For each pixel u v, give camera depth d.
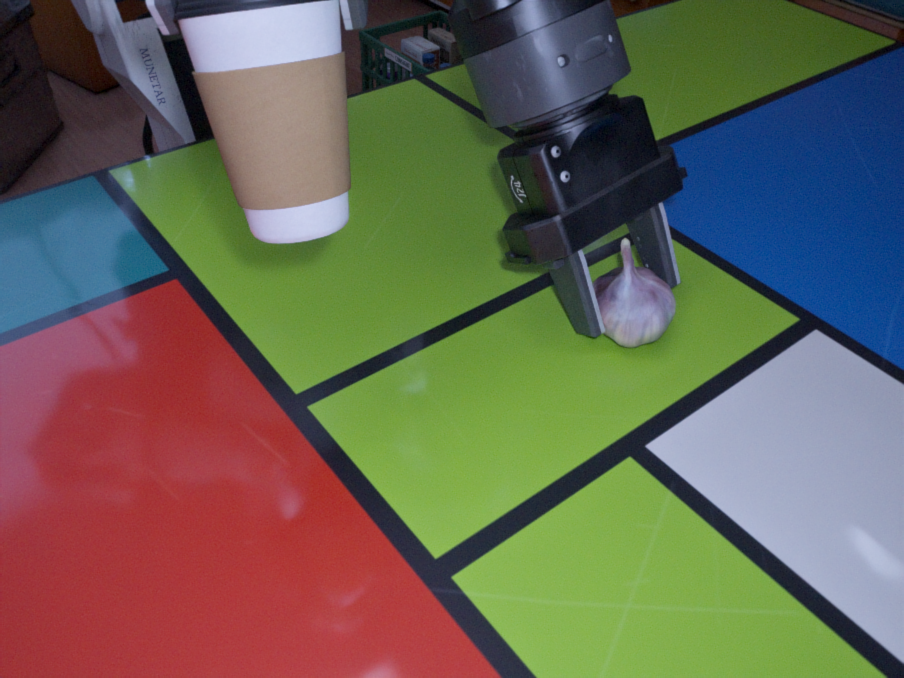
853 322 0.531
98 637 0.353
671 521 0.409
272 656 0.350
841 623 0.370
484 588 0.378
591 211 0.452
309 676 0.344
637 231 0.509
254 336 0.502
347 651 0.353
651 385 0.481
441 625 0.363
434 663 0.350
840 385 0.486
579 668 0.350
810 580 0.386
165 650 0.350
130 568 0.379
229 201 0.614
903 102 0.784
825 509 0.418
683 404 0.471
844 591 0.382
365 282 0.546
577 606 0.372
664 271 0.507
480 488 0.421
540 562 0.389
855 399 0.478
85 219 0.591
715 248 0.589
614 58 0.427
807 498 0.422
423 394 0.470
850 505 0.420
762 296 0.548
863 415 0.468
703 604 0.375
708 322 0.526
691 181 0.658
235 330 0.506
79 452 0.430
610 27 0.426
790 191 0.652
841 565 0.393
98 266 0.550
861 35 0.911
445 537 0.398
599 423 0.457
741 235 0.602
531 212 0.468
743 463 0.439
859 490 0.427
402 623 0.363
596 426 0.456
